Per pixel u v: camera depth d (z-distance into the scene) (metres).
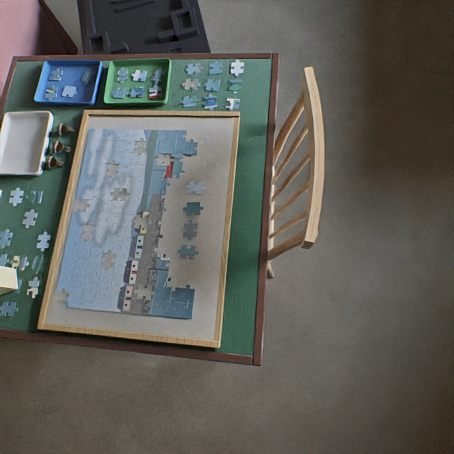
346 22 1.802
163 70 0.983
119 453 1.398
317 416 1.348
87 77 1.004
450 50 1.689
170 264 0.827
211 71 0.963
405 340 1.380
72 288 0.838
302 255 1.516
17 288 0.859
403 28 1.752
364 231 1.511
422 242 1.470
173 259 0.829
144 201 0.875
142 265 0.832
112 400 1.453
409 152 1.579
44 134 0.974
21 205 0.927
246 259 0.816
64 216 0.885
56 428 1.451
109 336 0.808
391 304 1.421
